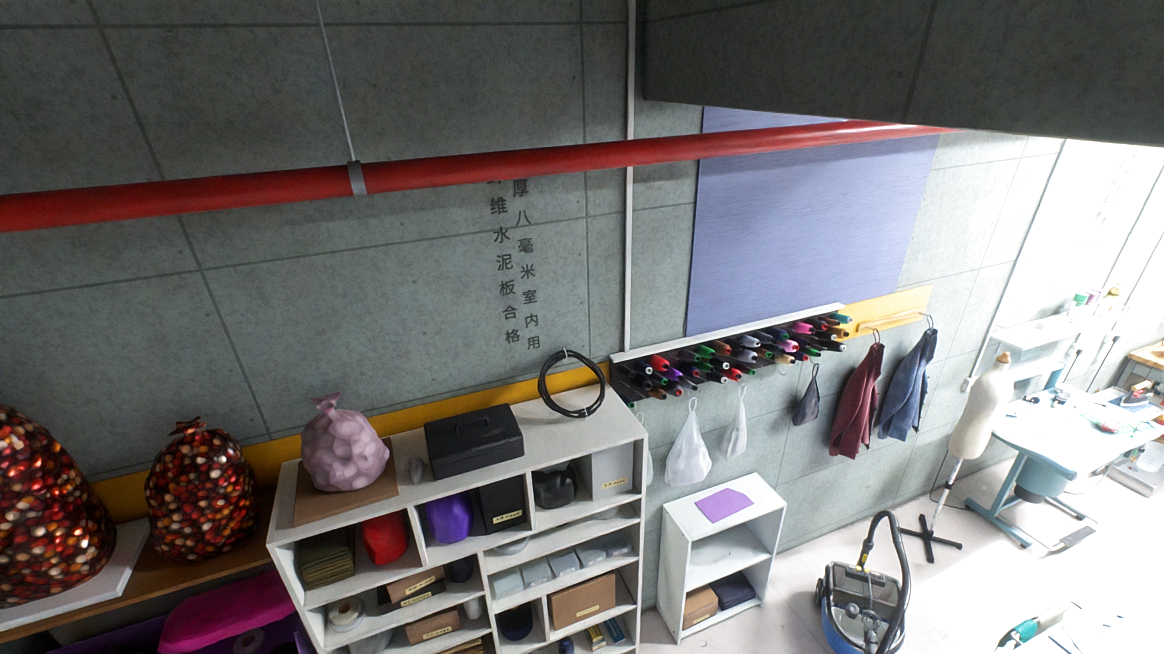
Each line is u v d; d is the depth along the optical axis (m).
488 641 2.227
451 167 1.277
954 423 3.581
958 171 2.463
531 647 2.198
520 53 1.523
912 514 3.728
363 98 1.425
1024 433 3.199
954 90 0.810
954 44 0.797
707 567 2.844
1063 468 2.947
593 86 1.645
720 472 2.810
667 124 1.797
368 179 1.216
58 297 1.364
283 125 1.383
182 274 1.448
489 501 1.788
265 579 1.792
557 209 1.783
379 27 1.368
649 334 2.187
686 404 2.467
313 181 1.177
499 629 2.273
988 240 2.795
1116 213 3.165
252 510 1.621
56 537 1.393
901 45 0.874
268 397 1.693
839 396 2.916
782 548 3.446
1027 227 2.878
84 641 1.689
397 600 1.827
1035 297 3.241
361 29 1.355
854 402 2.768
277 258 1.521
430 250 1.680
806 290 2.419
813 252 2.327
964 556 3.404
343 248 1.577
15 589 1.376
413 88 1.459
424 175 1.258
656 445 2.516
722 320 2.301
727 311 2.288
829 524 3.546
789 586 3.250
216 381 1.609
